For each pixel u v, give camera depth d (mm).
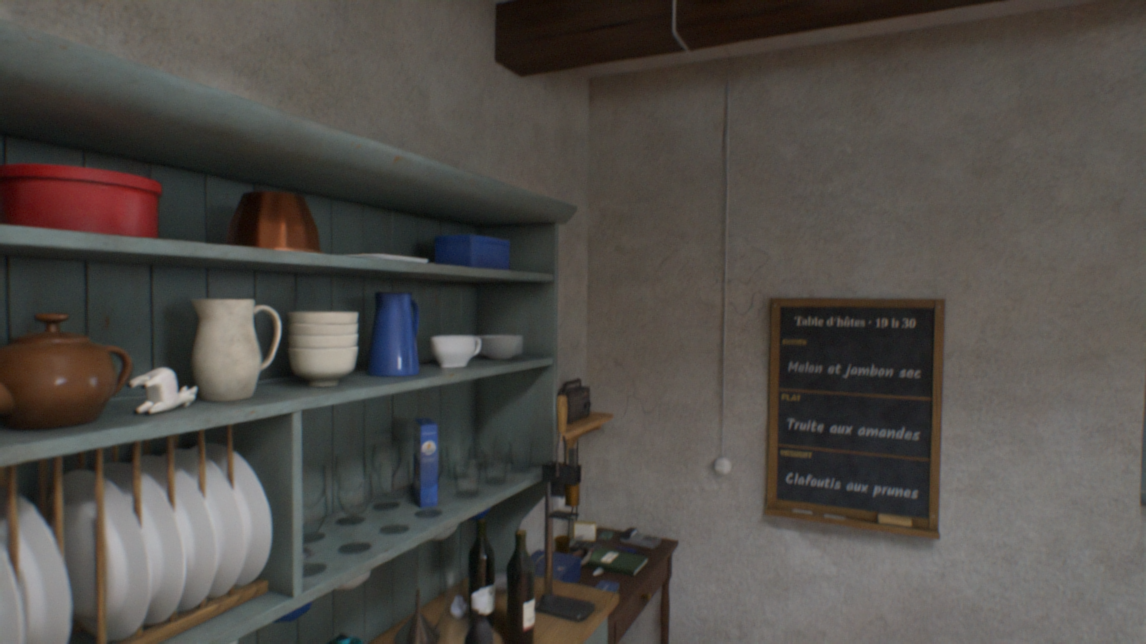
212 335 1070
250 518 1091
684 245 2818
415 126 1880
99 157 1083
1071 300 2247
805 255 2610
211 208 1267
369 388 1277
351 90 1649
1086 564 2249
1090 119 2213
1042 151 2270
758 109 2672
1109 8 2182
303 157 1107
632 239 2919
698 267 2794
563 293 2791
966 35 2358
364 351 1656
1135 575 2193
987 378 2359
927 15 2311
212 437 1198
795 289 2630
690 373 2823
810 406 2591
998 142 2324
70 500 945
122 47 1150
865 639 2556
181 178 1211
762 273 2681
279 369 1420
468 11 2105
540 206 1831
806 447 2597
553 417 2008
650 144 2871
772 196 2657
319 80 1553
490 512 2114
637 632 2959
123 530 911
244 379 1094
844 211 2546
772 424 2647
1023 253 2301
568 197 2819
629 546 2746
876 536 2527
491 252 1758
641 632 2950
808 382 2591
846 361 2530
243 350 1089
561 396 1865
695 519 2828
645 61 2779
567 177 2806
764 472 2699
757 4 1878
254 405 1049
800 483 2614
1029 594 2320
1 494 857
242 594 1096
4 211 831
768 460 2658
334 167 1187
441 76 1986
